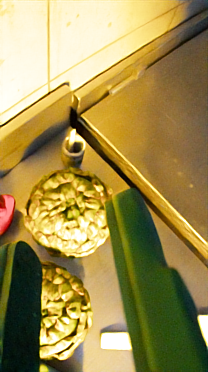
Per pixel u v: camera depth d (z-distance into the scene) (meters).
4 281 0.089
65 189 0.403
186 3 0.539
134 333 0.059
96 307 0.445
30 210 0.396
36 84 0.404
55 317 0.346
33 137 0.472
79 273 0.459
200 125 0.561
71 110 0.556
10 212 0.438
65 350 0.377
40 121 0.448
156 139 0.536
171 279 0.064
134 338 0.058
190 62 0.612
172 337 0.054
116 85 0.557
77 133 0.538
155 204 0.530
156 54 0.578
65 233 0.382
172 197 0.504
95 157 0.526
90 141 0.565
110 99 0.550
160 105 0.562
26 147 0.481
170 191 0.507
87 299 0.387
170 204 0.499
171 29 0.590
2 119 0.408
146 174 0.511
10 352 0.073
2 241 0.457
